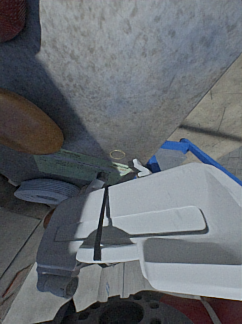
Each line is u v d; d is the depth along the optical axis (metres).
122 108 0.117
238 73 0.435
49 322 0.057
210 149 0.809
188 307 0.188
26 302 2.876
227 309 0.181
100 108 0.118
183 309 0.185
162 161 0.624
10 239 0.415
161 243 0.051
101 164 0.213
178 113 0.118
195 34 0.072
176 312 0.058
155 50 0.079
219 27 0.069
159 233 0.058
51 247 0.088
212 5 0.063
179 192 0.066
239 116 0.584
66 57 0.085
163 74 0.091
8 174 0.280
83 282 3.380
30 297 2.952
